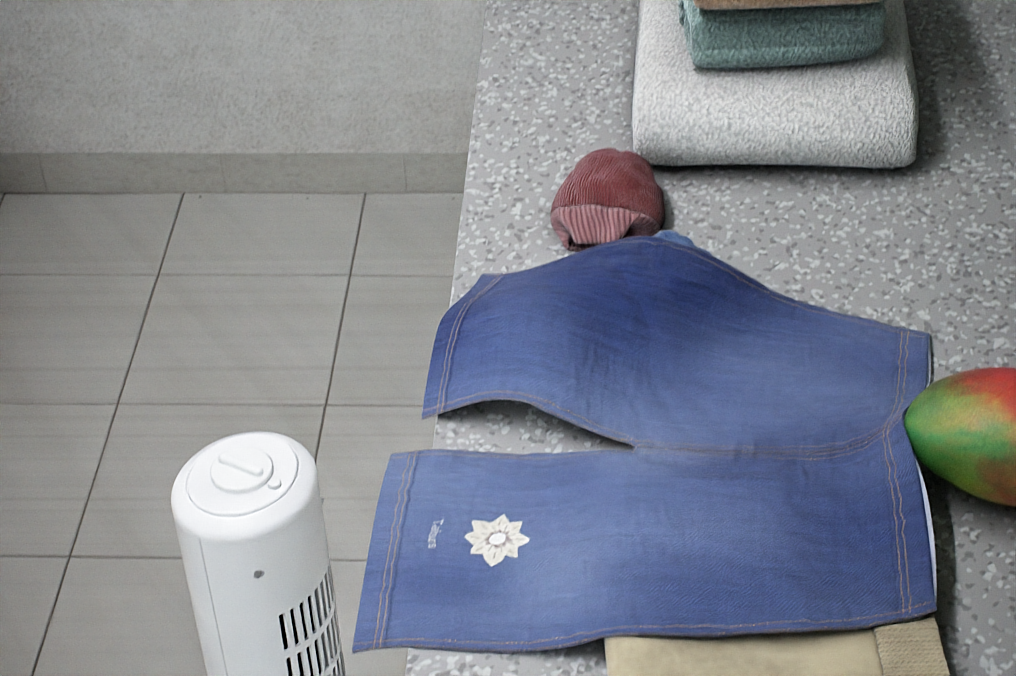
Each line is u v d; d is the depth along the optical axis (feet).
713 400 4.411
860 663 3.748
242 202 10.205
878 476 4.069
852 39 5.008
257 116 9.949
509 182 5.134
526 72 5.560
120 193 10.426
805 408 4.376
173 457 8.678
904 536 3.946
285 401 8.947
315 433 8.768
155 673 7.695
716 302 4.566
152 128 10.033
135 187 10.282
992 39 5.605
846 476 4.116
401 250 9.822
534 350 4.361
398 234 9.929
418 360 9.142
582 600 3.896
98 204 10.243
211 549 4.695
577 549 4.011
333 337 9.298
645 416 4.362
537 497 4.173
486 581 4.000
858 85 5.028
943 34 5.636
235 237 9.963
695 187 5.084
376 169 10.123
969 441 3.960
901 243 4.861
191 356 9.229
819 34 5.004
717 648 3.790
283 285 9.633
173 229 10.044
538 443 4.335
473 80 9.738
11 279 9.757
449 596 3.969
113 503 8.463
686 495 4.070
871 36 5.008
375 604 3.984
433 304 9.470
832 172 5.114
